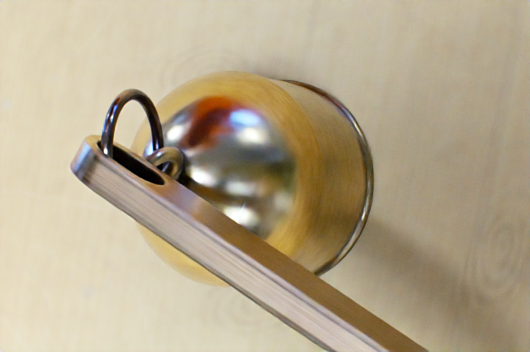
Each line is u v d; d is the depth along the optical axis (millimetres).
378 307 162
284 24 170
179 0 179
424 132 160
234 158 142
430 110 160
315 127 150
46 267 188
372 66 164
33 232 190
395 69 162
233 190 142
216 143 142
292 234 147
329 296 126
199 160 142
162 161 136
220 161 142
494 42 156
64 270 187
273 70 171
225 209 142
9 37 194
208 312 174
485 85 156
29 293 190
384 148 162
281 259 129
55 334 187
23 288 190
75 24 188
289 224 146
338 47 166
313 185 147
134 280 180
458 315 156
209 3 176
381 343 121
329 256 160
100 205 184
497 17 156
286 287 122
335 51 167
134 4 183
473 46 157
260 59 172
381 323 127
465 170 157
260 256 125
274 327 169
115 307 182
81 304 185
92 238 184
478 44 157
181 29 179
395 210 161
